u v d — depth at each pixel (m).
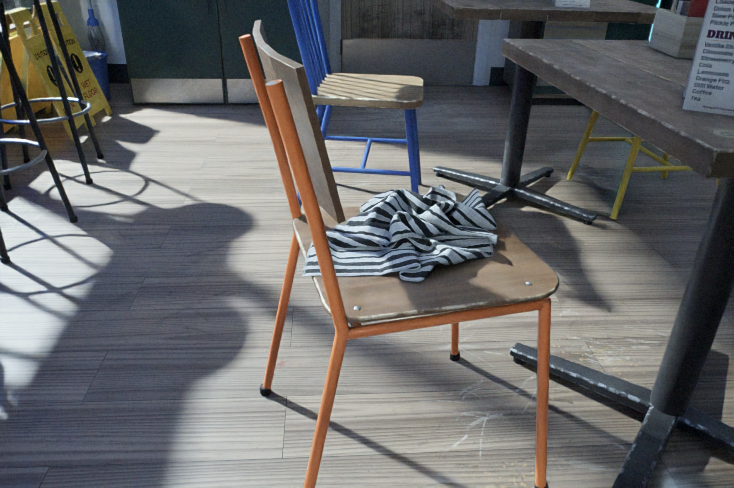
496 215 2.224
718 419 1.296
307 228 1.078
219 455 1.175
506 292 0.901
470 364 1.446
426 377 1.399
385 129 3.167
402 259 0.951
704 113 0.711
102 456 1.164
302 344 1.499
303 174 0.715
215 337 1.516
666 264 1.918
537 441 1.056
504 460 1.182
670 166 2.176
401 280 0.924
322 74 2.153
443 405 1.317
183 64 3.384
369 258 0.979
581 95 0.865
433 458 1.182
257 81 0.981
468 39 4.019
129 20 3.252
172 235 2.013
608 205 2.335
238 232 2.046
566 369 1.365
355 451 1.193
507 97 3.873
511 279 0.935
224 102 3.503
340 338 0.840
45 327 1.534
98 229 2.039
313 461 0.921
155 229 2.050
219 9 3.261
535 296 0.895
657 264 1.917
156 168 2.571
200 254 1.901
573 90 0.891
